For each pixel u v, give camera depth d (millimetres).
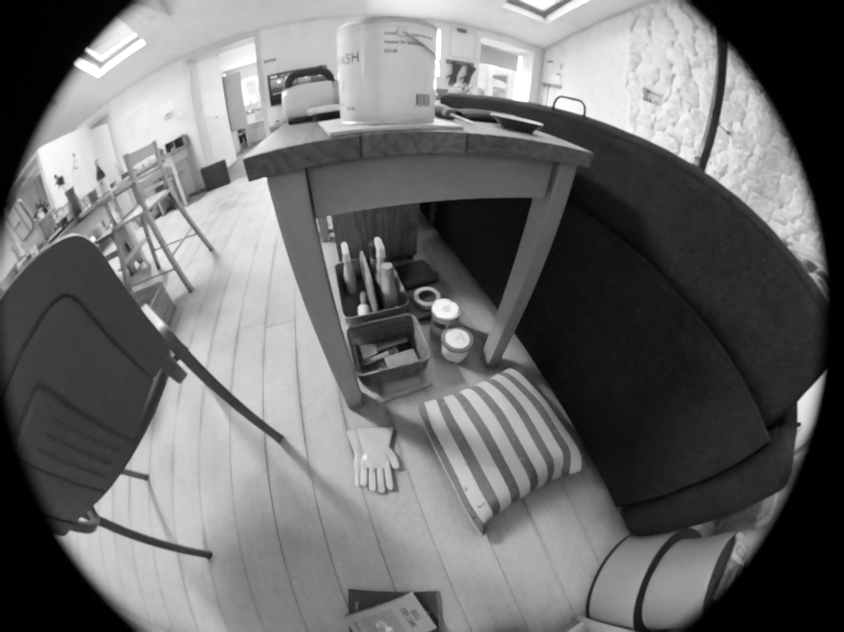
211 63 2040
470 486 563
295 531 527
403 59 227
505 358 955
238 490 581
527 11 1557
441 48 2253
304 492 614
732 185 915
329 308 483
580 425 667
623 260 453
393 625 334
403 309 992
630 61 1293
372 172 343
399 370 842
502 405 692
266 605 338
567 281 645
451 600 406
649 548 303
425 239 1514
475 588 428
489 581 439
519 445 612
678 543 250
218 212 1982
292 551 483
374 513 589
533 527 539
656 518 335
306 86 446
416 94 272
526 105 603
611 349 533
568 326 676
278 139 311
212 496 546
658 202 343
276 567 437
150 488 487
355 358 913
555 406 810
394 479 662
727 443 200
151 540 250
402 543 531
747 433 157
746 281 186
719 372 246
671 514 293
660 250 371
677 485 305
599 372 577
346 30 197
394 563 489
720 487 184
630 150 359
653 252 390
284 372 892
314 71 434
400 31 194
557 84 2537
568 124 488
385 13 1708
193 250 1521
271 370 894
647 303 412
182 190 2113
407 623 340
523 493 551
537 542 504
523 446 610
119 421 199
